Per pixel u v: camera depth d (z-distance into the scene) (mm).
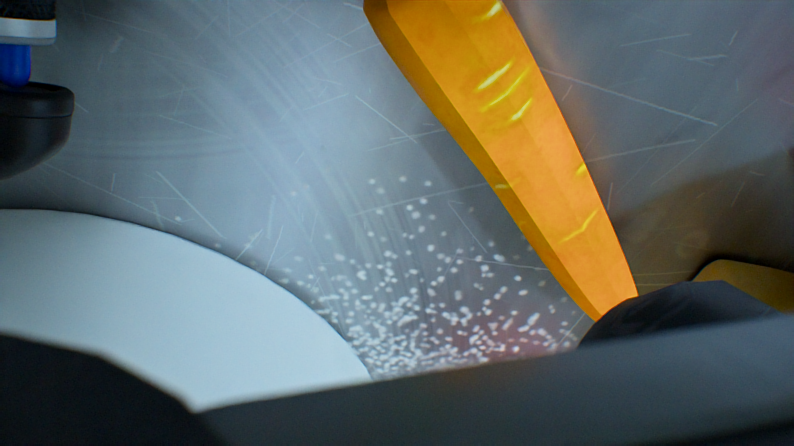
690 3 200
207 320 244
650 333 77
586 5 202
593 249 220
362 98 225
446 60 181
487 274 270
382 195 249
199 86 225
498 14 182
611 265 227
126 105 231
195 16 211
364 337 296
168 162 245
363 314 287
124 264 246
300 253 268
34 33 181
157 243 257
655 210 246
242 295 260
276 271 274
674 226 250
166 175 248
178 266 253
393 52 187
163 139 239
